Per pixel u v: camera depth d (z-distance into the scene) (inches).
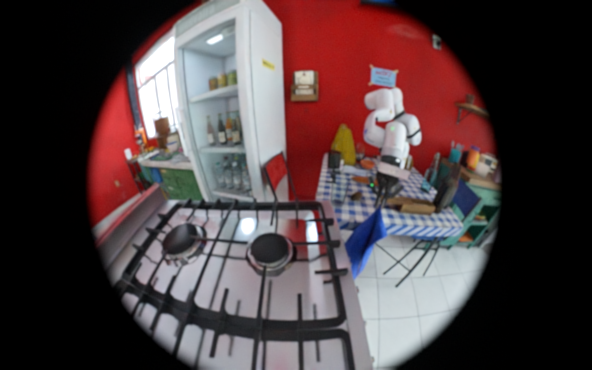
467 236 34.90
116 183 57.25
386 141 16.19
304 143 49.69
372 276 37.50
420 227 18.35
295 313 6.71
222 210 14.64
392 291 31.61
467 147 30.26
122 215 9.06
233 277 8.68
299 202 15.00
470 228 35.57
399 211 21.93
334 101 39.91
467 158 24.73
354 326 5.32
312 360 4.23
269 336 5.03
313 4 23.61
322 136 46.79
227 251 10.61
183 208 14.73
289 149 52.26
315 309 6.83
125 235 8.66
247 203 14.99
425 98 29.83
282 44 33.35
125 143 60.05
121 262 6.79
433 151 36.81
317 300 7.28
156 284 6.82
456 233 16.57
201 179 39.05
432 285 28.74
